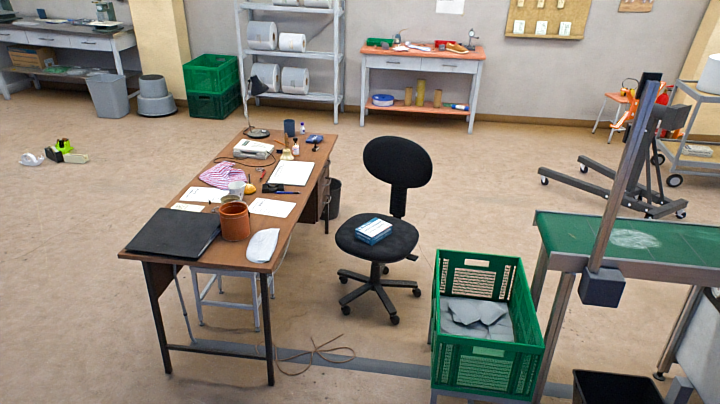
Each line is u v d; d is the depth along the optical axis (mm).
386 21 5550
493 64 5622
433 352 2045
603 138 5523
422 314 2898
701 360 2262
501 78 5683
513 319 2388
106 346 2618
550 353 2035
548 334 1990
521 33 5386
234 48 5918
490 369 1969
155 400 2333
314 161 2937
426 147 5167
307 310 2897
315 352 2611
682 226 2038
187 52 5928
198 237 2118
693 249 1890
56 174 4343
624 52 5400
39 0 5968
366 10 5523
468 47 5341
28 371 2476
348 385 2435
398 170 2798
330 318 2843
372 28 5604
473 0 5339
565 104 5732
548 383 2485
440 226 3775
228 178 2670
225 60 5958
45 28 5501
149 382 2422
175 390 2384
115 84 5451
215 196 2514
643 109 1499
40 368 2491
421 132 5552
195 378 2448
